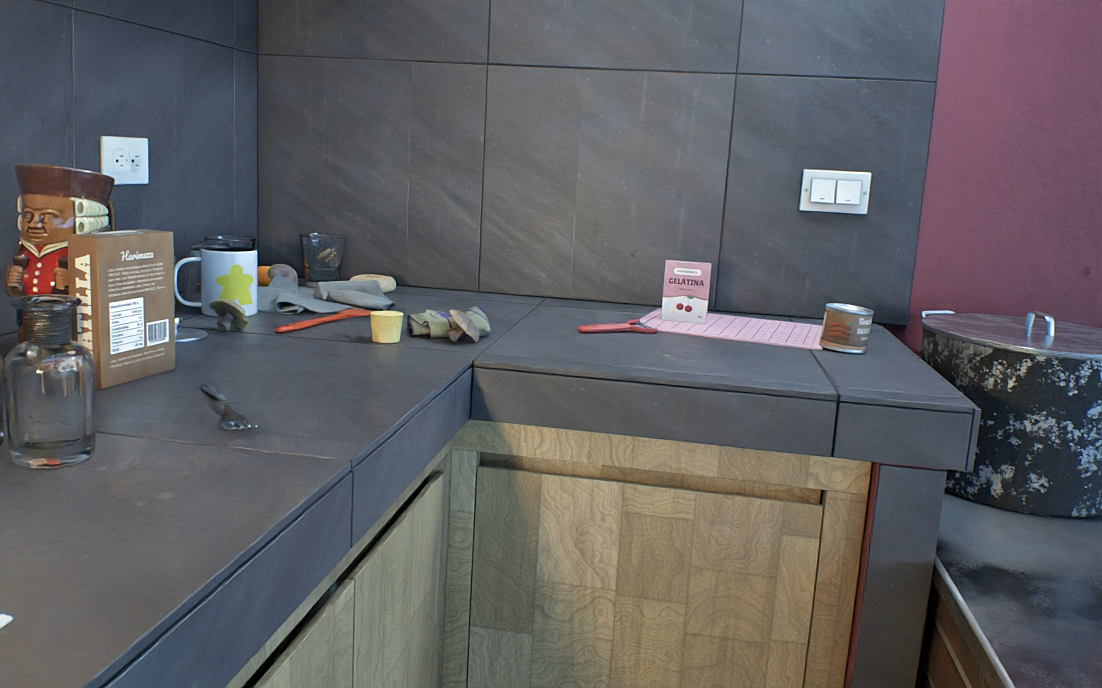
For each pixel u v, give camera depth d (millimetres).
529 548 1218
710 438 1122
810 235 1634
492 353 1207
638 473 1217
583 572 1210
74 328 928
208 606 536
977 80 1556
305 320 1365
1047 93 1539
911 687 1129
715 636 1193
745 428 1113
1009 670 853
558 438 1187
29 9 1138
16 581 517
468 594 1243
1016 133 1558
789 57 1593
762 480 1150
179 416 855
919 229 1610
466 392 1142
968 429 1069
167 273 1002
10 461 709
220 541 591
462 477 1218
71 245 913
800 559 1158
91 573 536
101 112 1306
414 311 1498
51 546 567
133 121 1384
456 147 1716
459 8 1674
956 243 1603
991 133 1565
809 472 1138
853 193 1599
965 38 1548
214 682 549
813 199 1609
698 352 1292
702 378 1131
